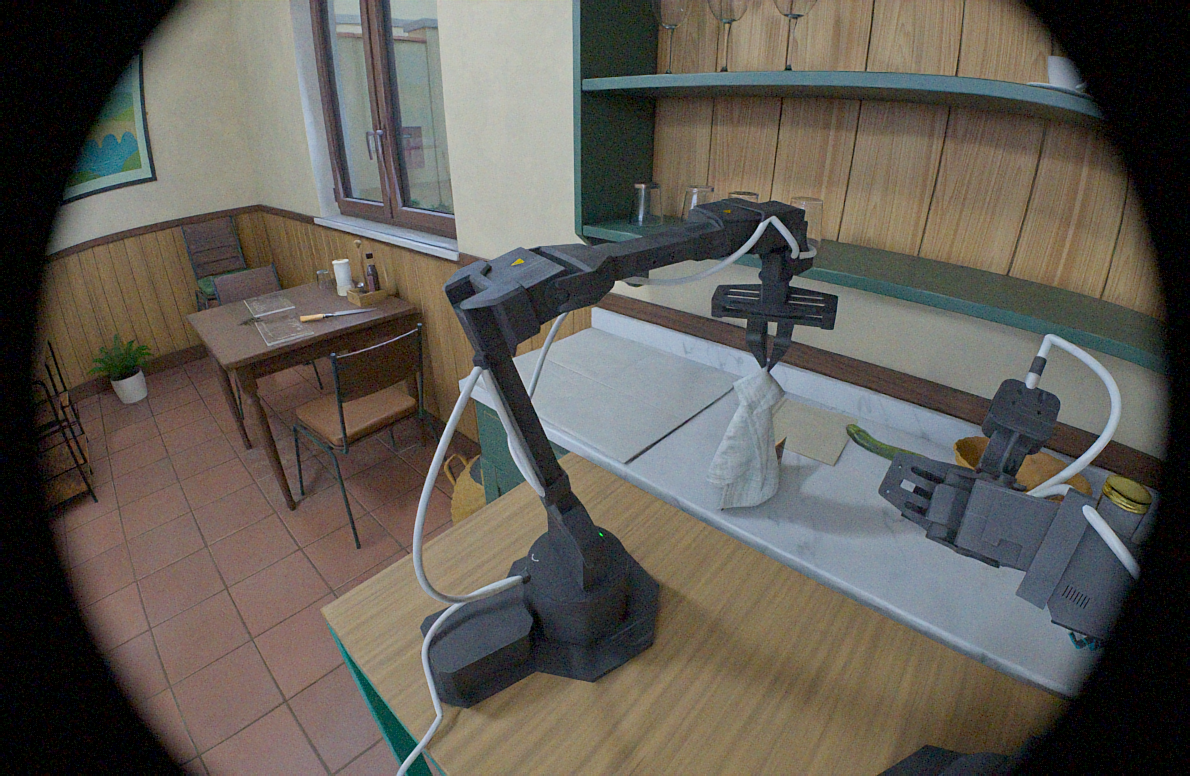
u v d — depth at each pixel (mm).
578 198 1060
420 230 2254
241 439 2530
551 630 568
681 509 820
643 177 1191
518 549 713
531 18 1288
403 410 1963
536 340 1774
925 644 564
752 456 748
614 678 541
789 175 996
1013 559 265
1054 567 244
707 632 594
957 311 668
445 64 1583
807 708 504
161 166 2863
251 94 2908
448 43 1538
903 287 707
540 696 521
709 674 544
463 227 1829
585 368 1230
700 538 735
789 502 804
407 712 497
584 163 1031
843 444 947
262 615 1584
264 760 1158
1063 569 240
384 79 2027
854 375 1045
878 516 771
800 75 694
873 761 447
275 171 3005
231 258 3292
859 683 526
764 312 590
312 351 1925
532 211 1555
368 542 1921
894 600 625
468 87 1549
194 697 1285
